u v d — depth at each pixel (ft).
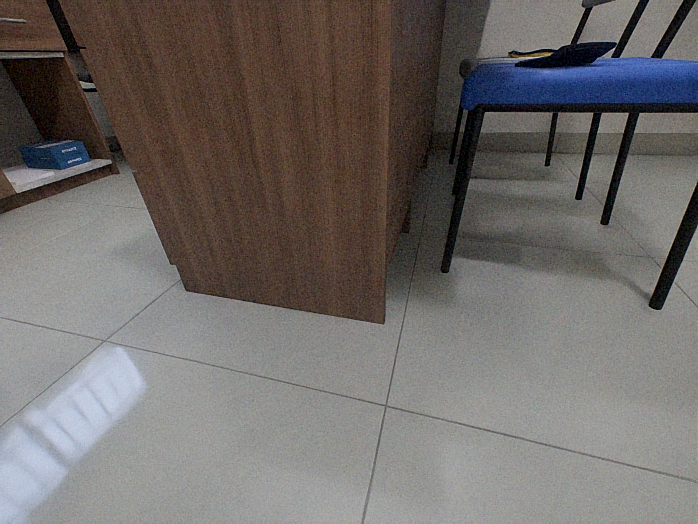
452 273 2.729
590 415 1.648
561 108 1.877
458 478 1.430
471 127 2.100
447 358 1.980
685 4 2.414
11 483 1.497
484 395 1.761
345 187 1.770
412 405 1.727
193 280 2.564
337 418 1.682
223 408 1.759
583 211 3.630
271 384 1.874
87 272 2.976
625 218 3.447
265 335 2.207
